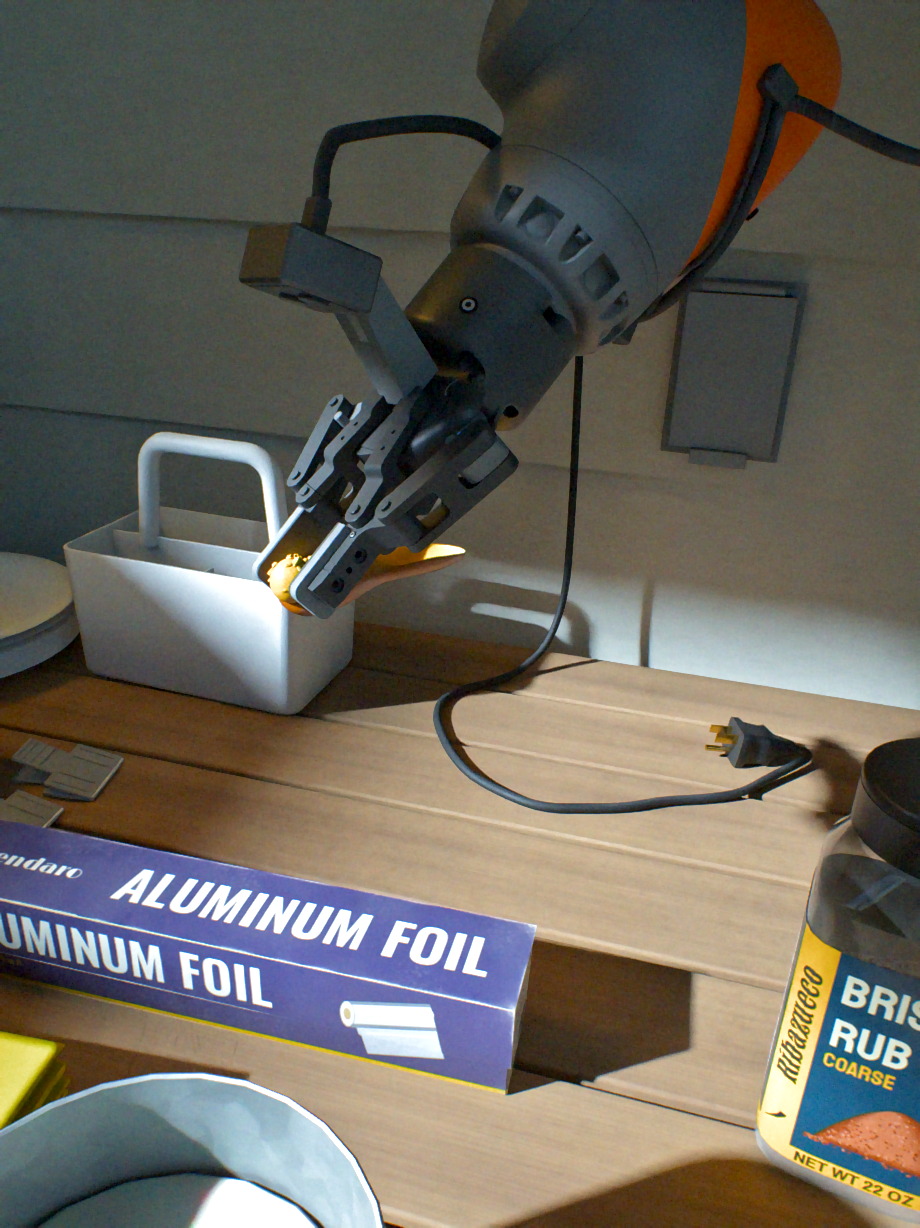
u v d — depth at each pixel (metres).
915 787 0.342
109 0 0.775
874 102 0.663
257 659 0.714
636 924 0.541
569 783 0.667
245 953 0.432
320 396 0.853
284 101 0.766
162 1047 0.451
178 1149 0.301
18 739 0.688
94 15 0.782
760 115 0.428
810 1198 0.396
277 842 0.594
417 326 0.421
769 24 0.419
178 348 0.873
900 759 0.359
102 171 0.825
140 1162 0.300
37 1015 0.465
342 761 0.680
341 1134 0.414
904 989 0.348
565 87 0.421
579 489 0.830
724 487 0.797
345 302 0.384
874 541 0.780
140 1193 0.296
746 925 0.544
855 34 0.653
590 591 0.858
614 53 0.411
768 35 0.419
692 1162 0.409
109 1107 0.288
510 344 0.417
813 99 0.445
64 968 0.470
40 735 0.702
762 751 0.690
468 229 0.436
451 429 0.410
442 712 0.749
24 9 0.796
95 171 0.827
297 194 0.788
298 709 0.731
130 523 0.808
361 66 0.742
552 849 0.600
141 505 0.755
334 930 0.447
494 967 0.430
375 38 0.733
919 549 0.773
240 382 0.868
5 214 0.873
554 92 0.424
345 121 0.759
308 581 0.407
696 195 0.429
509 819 0.626
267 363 0.855
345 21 0.734
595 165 0.411
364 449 0.440
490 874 0.575
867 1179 0.385
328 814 0.623
